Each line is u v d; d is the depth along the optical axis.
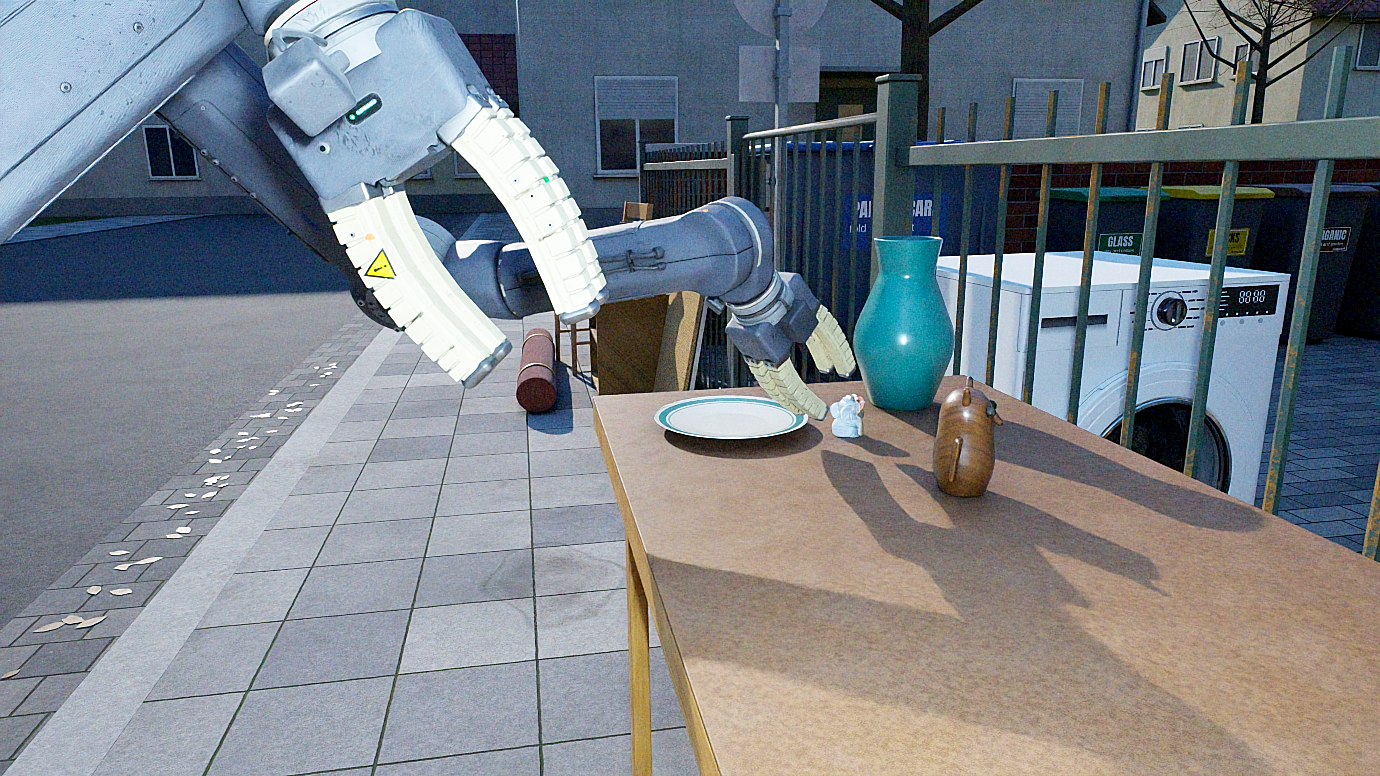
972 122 1.412
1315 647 0.574
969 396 0.811
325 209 0.418
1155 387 1.652
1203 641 0.583
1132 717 0.504
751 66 3.436
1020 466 0.927
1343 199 4.898
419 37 0.390
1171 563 0.697
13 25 0.322
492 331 0.468
